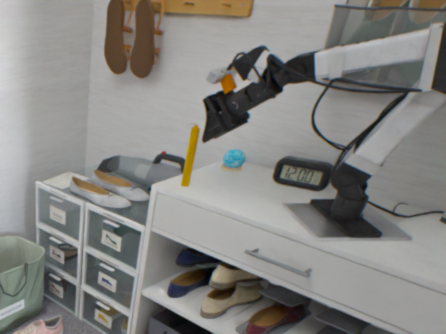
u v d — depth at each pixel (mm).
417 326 986
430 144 1152
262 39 1346
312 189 1305
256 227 1179
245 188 1336
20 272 1773
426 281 940
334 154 1323
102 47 1782
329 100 1279
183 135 1667
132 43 1676
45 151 1938
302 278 1137
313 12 1227
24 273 1790
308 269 1108
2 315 1832
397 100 997
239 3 1338
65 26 1712
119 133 1887
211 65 1489
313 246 1085
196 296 1555
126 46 1631
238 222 1208
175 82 1608
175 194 1324
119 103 1827
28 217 2061
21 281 1808
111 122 1895
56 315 2004
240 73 1092
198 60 1515
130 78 1742
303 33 1263
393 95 1169
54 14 1663
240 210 1217
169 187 1353
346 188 1069
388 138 997
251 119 1461
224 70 1144
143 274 1552
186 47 1529
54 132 1918
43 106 1825
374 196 1274
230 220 1224
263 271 1211
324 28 1222
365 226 1092
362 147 1032
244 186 1348
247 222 1189
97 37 1781
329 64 985
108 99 1860
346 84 1235
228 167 1462
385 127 991
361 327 1254
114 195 1635
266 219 1171
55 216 1825
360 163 1040
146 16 1492
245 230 1202
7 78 1676
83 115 1965
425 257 1006
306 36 1260
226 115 1151
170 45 1568
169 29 1548
